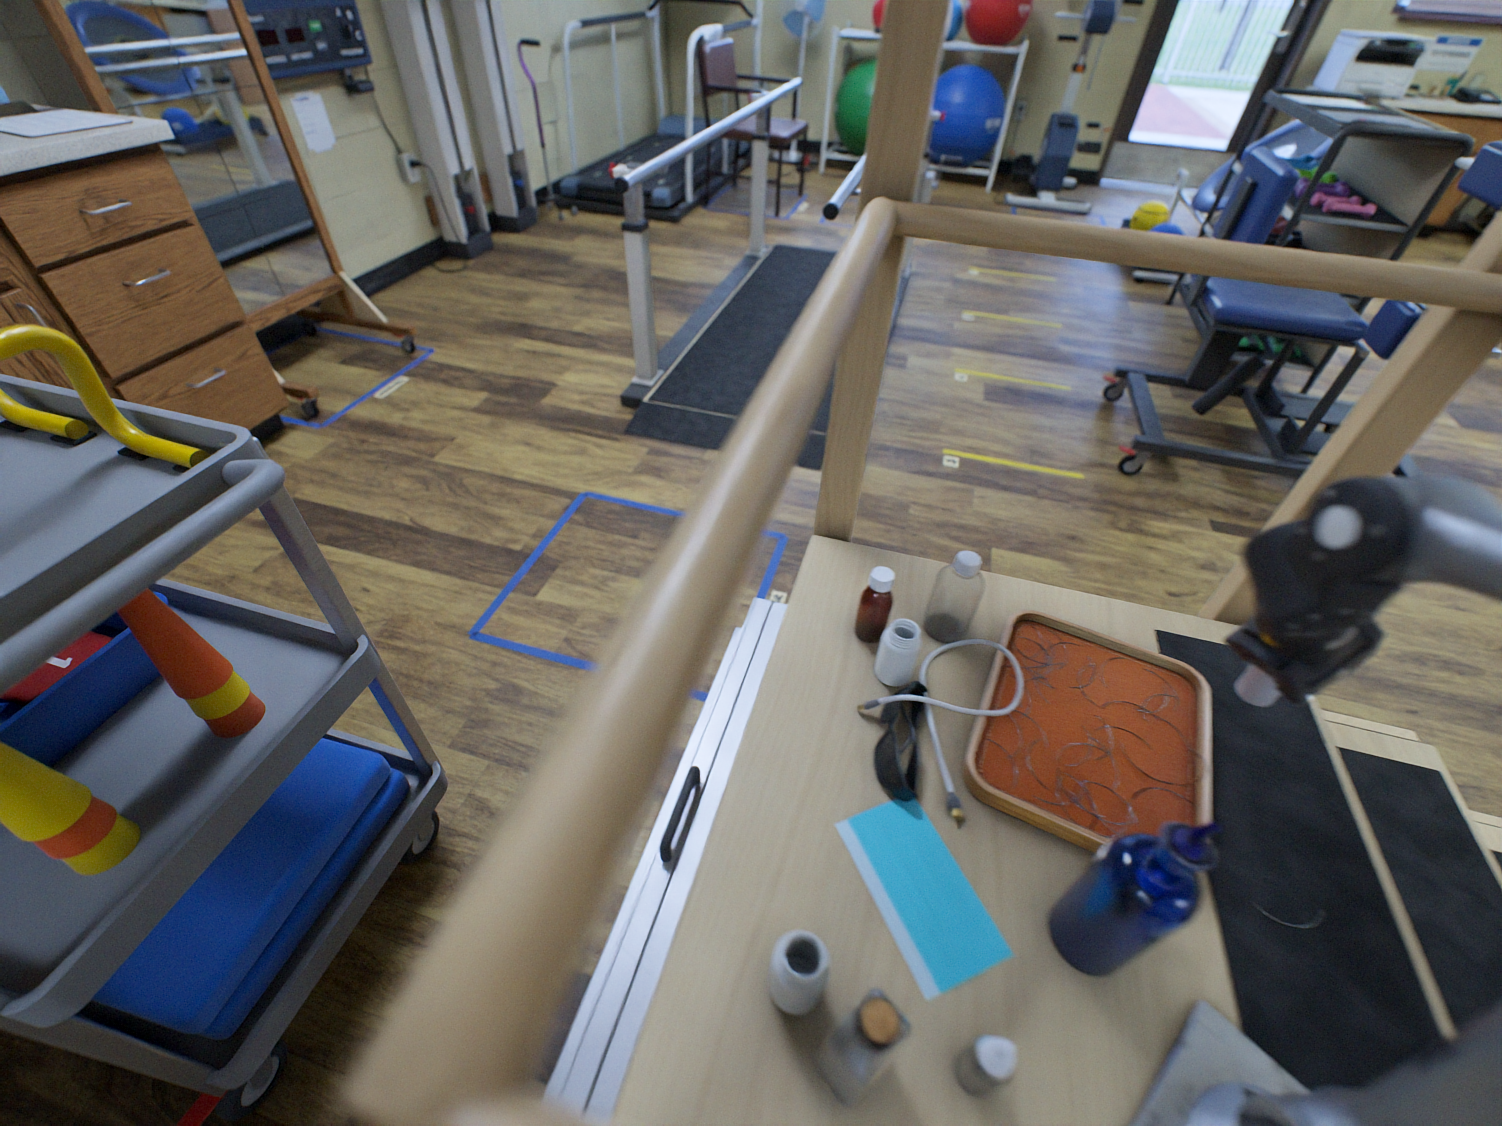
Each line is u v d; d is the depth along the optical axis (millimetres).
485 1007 161
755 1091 535
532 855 187
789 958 605
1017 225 682
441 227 3443
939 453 2333
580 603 1740
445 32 3033
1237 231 1922
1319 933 638
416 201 3282
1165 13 4643
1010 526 2047
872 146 698
